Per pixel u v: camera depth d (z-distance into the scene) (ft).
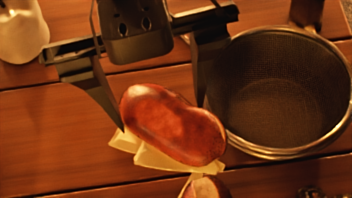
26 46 2.059
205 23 1.496
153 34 1.157
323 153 1.793
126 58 1.198
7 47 2.046
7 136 1.961
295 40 1.820
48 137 1.939
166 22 1.161
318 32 2.043
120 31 1.174
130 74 2.042
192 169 1.494
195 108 1.512
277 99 1.910
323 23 2.062
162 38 1.172
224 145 1.469
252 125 1.868
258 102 1.912
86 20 2.205
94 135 1.922
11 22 1.938
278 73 1.938
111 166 1.851
